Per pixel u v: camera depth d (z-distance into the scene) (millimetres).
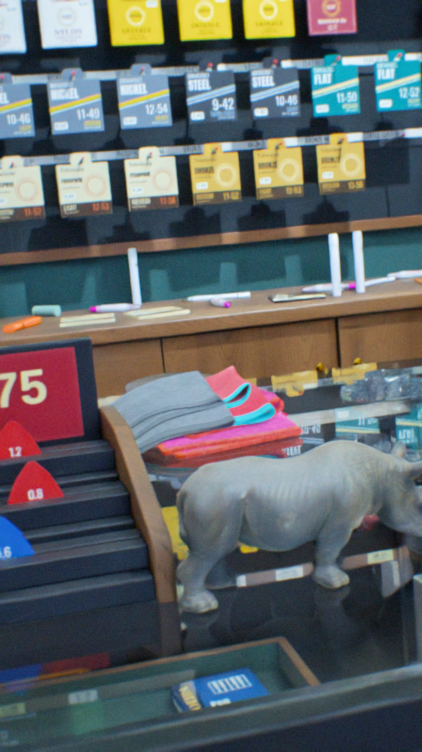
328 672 1002
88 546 448
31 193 2105
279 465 433
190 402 731
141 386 788
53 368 564
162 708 852
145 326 1931
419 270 2493
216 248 2364
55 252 2248
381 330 2062
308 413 932
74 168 2138
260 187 2244
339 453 439
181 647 961
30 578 434
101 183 2158
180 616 957
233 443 696
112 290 2320
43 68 2195
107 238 2279
